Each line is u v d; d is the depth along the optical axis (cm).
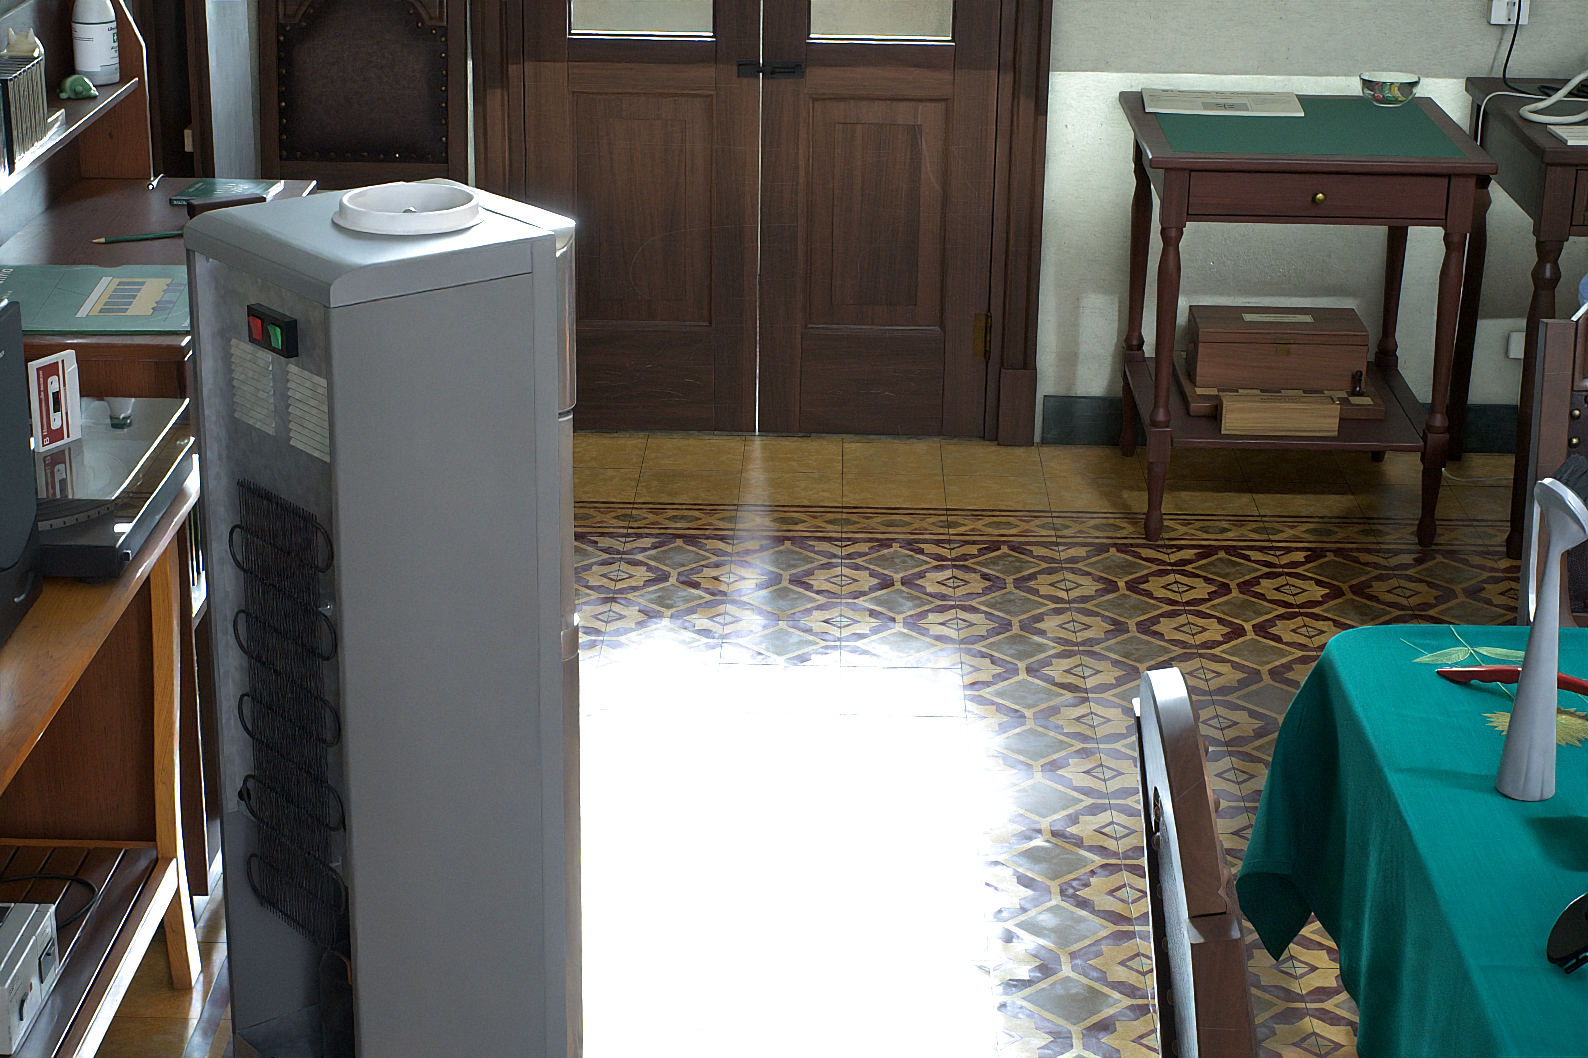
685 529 516.1
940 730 432.1
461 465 295.2
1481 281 548.4
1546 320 319.7
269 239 291.7
